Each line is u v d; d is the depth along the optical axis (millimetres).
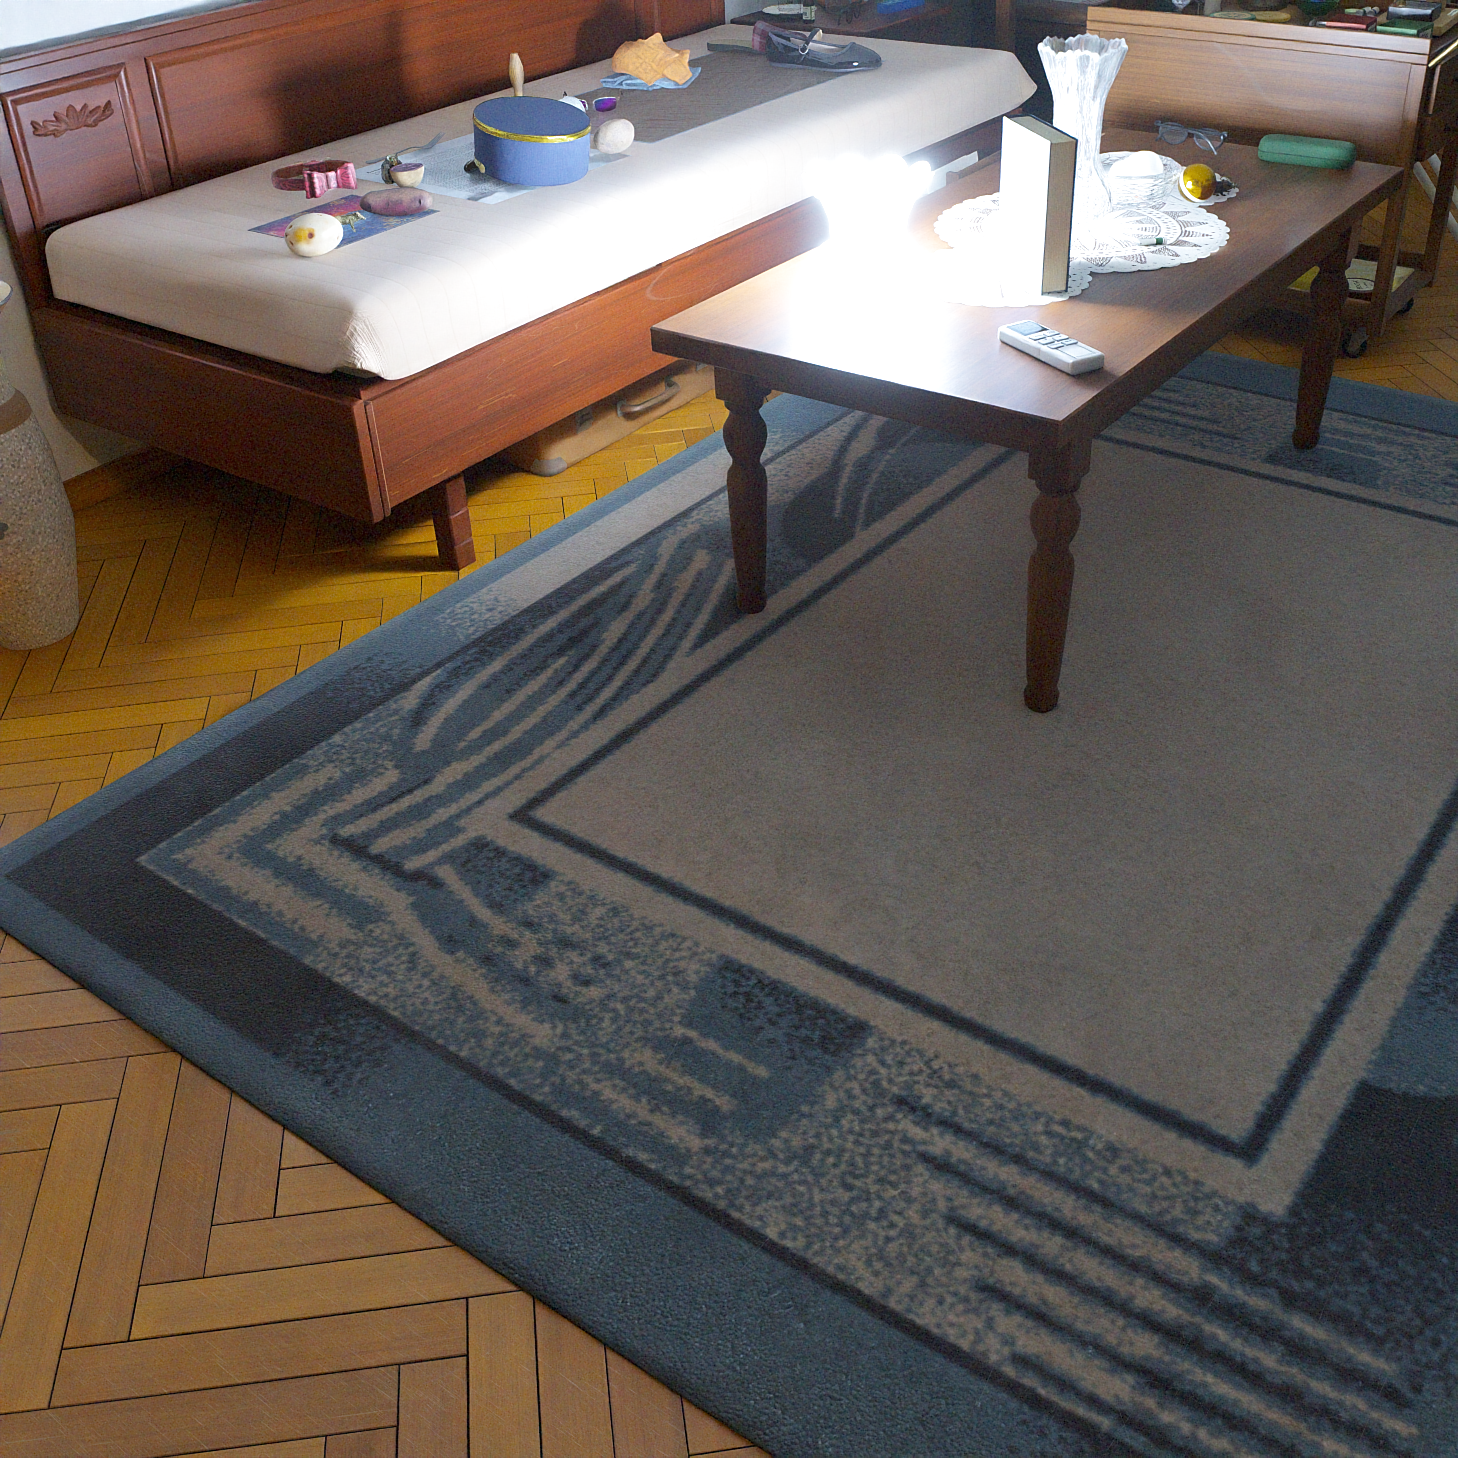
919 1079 1595
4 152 2460
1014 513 2623
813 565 2504
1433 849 1855
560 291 2413
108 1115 1609
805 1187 1489
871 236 2161
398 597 2493
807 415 2998
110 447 2844
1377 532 2516
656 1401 1316
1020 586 2419
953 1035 1644
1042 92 4700
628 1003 1705
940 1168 1500
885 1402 1298
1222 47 2985
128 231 2482
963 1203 1464
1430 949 1714
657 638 2339
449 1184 1510
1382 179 2530
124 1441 1301
